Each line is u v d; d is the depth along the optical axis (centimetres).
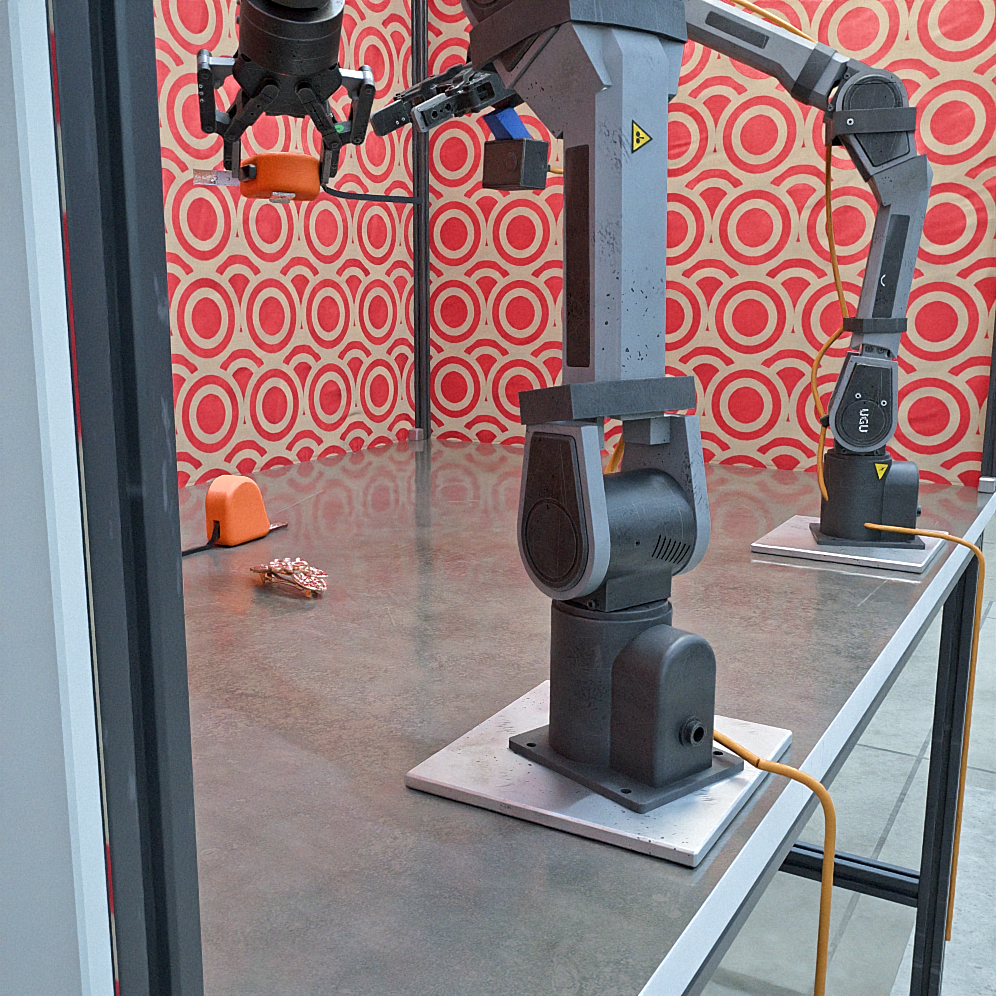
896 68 138.5
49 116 15.2
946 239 138.8
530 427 55.1
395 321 174.8
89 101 15.8
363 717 65.7
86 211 15.9
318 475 147.6
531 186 105.8
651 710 53.2
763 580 96.6
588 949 43.0
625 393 52.9
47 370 15.6
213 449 142.7
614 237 52.0
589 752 56.2
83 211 15.9
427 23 170.9
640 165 52.1
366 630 82.1
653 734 53.3
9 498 16.3
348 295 163.8
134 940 18.2
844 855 156.8
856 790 225.2
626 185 51.7
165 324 17.4
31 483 16.0
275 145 147.0
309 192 91.6
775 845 56.2
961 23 134.0
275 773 58.2
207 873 48.4
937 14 135.2
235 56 83.8
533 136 165.2
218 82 83.9
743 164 150.1
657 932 44.1
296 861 49.4
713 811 52.5
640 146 51.9
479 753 58.8
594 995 40.2
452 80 99.0
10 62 14.8
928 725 258.6
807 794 61.6
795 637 81.0
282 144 148.2
